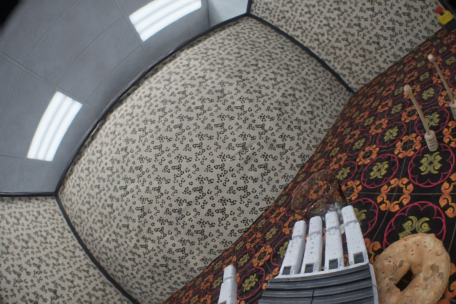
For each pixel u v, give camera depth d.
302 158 0.621
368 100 0.425
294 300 0.066
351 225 0.110
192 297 0.378
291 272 0.101
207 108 0.613
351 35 0.412
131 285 0.499
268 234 0.404
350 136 0.402
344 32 0.430
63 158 1.568
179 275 0.531
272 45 0.684
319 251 0.107
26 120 0.609
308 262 0.101
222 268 0.433
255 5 0.611
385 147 0.218
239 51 0.659
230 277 0.149
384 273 0.072
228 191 0.586
